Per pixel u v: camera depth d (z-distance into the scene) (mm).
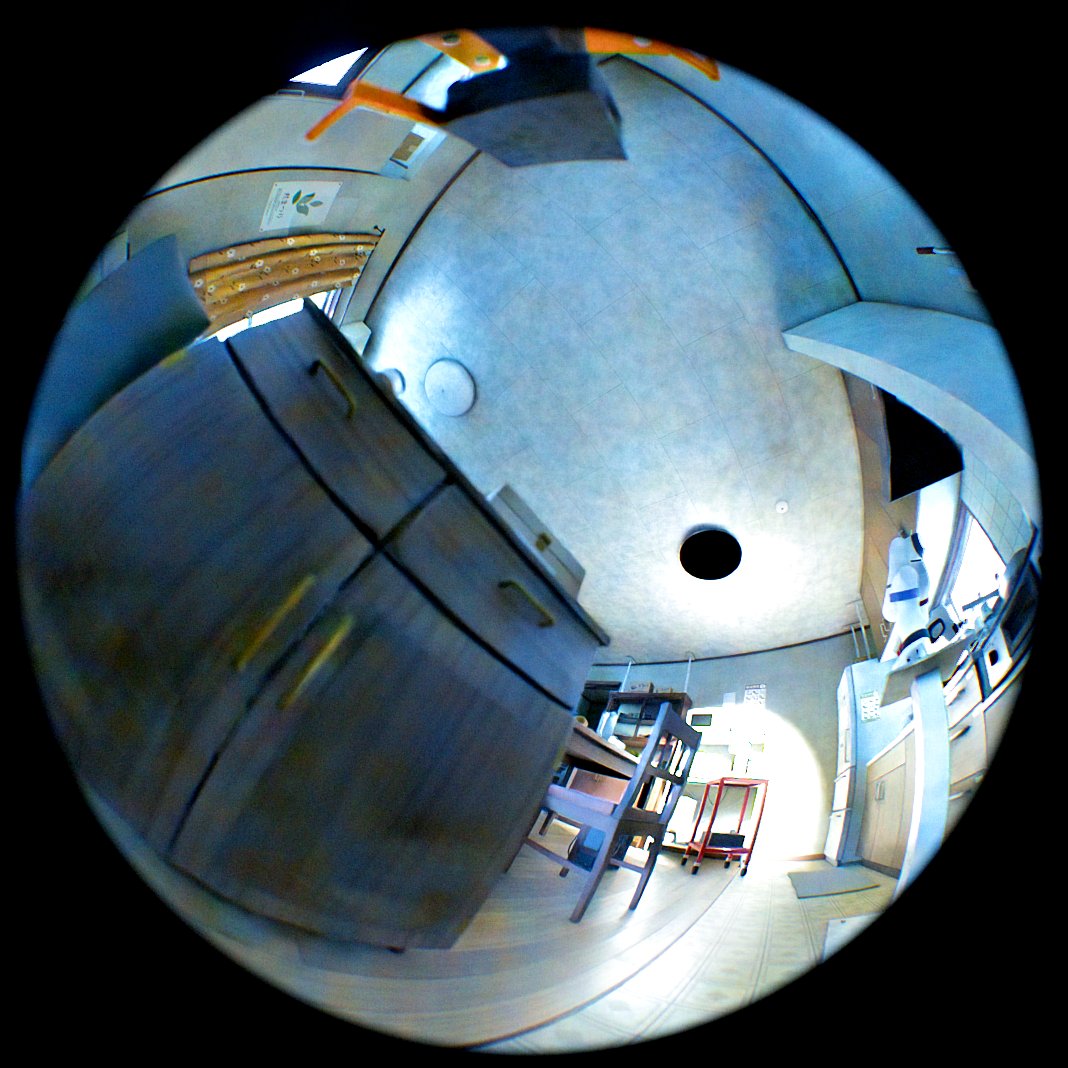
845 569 1513
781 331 934
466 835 230
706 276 955
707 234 765
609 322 1402
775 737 1746
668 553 2370
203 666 129
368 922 89
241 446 197
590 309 1388
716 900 370
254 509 200
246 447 201
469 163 767
